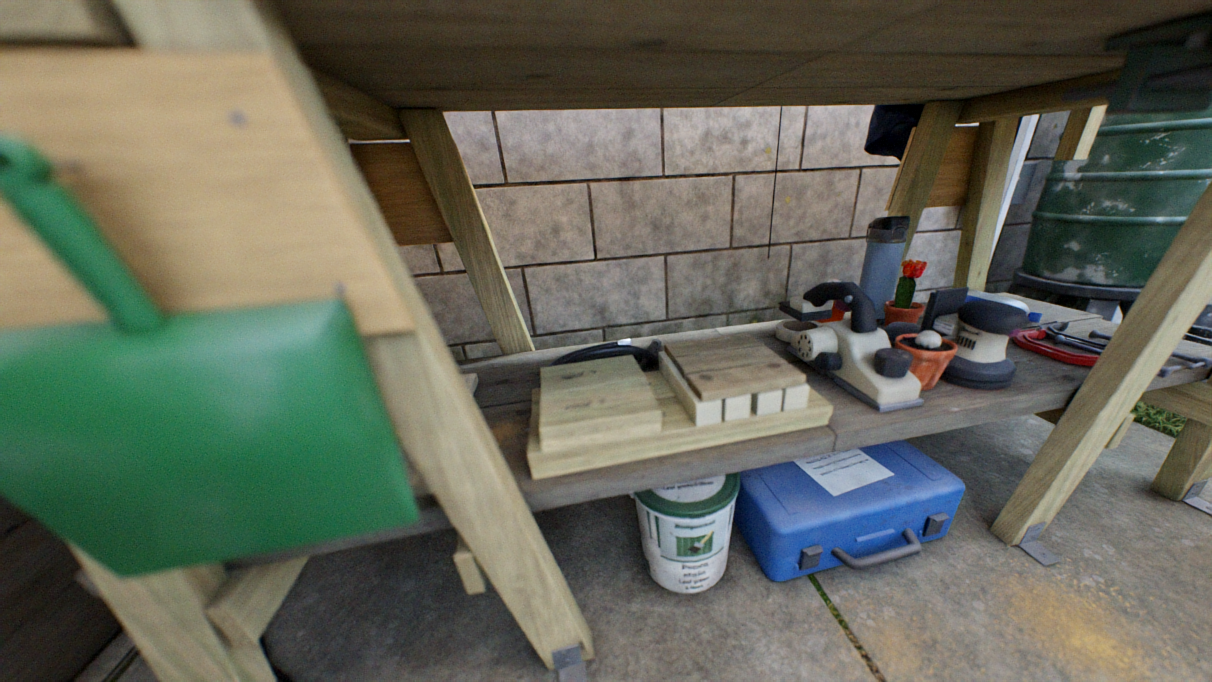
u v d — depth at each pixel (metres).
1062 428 0.709
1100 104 0.765
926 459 0.818
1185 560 0.745
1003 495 0.909
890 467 0.801
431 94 0.633
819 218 1.375
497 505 0.463
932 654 0.621
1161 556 0.755
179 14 0.248
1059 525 0.828
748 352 0.669
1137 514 0.845
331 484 0.343
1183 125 1.065
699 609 0.701
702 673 0.611
